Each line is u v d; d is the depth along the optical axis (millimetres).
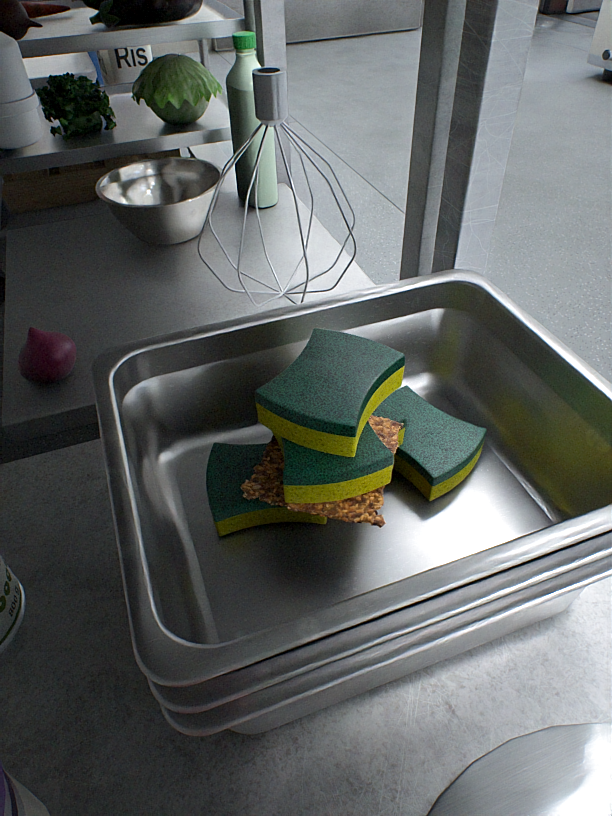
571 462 418
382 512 437
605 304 1128
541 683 402
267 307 794
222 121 1195
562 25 3021
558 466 431
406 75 2394
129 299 819
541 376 434
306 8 2783
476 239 548
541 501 440
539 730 368
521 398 457
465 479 458
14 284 858
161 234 899
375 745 377
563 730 367
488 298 473
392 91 2231
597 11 3273
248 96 902
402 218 1428
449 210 541
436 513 435
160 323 773
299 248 914
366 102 2137
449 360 531
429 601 309
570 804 337
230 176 1282
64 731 388
